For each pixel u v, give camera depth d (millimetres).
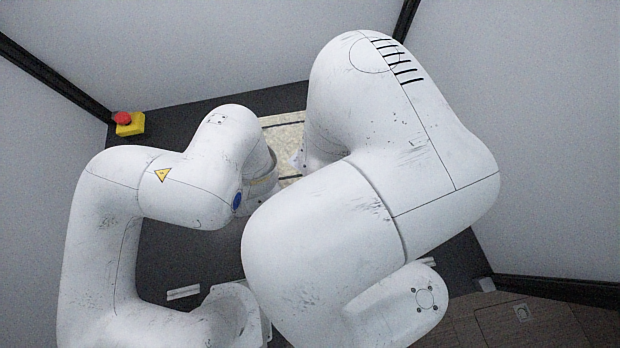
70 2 441
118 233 254
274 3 525
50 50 511
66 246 229
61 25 472
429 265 518
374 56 137
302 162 366
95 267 243
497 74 415
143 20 497
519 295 1223
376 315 240
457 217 121
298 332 121
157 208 218
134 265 295
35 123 511
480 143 129
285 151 661
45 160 515
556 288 365
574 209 343
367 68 135
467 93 490
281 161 649
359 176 122
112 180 220
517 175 419
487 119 456
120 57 560
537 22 338
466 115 506
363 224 110
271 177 376
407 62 137
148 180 216
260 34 586
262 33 585
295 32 603
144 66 596
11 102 474
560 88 327
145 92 671
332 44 153
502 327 1170
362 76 135
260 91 757
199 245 569
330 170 135
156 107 734
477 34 437
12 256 423
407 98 128
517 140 405
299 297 108
